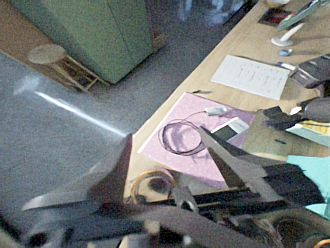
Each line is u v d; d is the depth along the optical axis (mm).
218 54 483
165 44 1833
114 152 97
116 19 979
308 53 482
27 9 750
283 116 203
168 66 1653
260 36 526
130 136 121
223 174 110
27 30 894
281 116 205
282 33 533
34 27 913
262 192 69
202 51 1766
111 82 1437
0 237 872
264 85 410
